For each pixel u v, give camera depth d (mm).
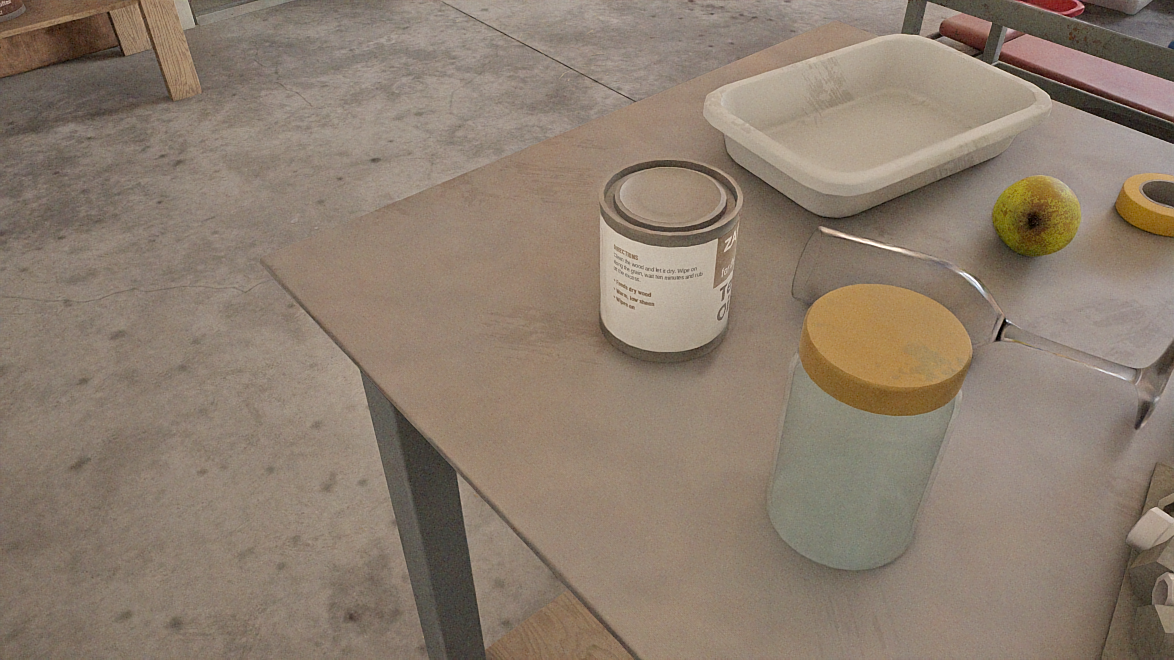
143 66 2902
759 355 589
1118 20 1913
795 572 464
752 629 440
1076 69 2545
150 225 2212
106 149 2499
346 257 677
